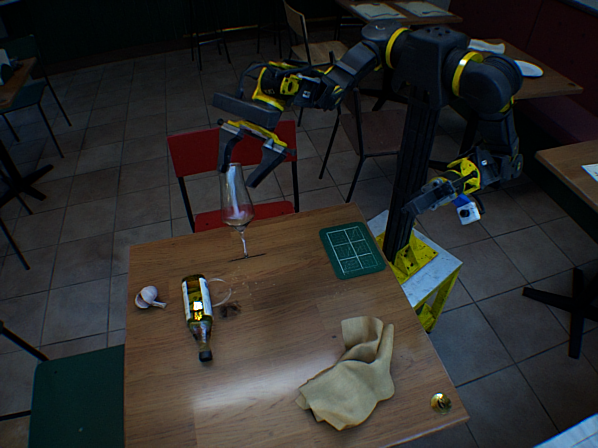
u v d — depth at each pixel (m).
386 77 3.040
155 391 0.749
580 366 1.502
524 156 2.431
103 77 3.722
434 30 0.824
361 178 2.435
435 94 0.840
